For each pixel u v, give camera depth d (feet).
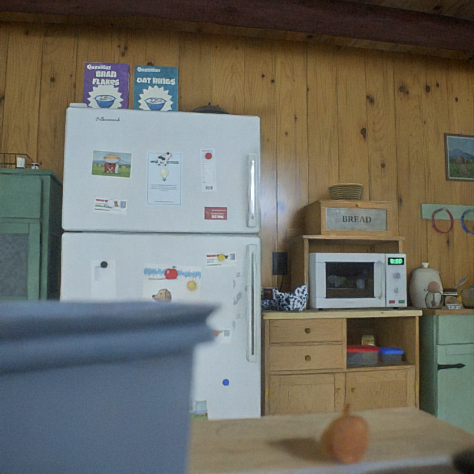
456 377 8.081
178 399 0.872
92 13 7.451
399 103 9.807
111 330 0.763
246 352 6.345
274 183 9.234
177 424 0.872
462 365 8.089
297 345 7.530
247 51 9.320
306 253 8.191
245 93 9.255
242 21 7.804
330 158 9.463
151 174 6.303
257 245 6.485
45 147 8.553
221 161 6.476
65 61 8.710
